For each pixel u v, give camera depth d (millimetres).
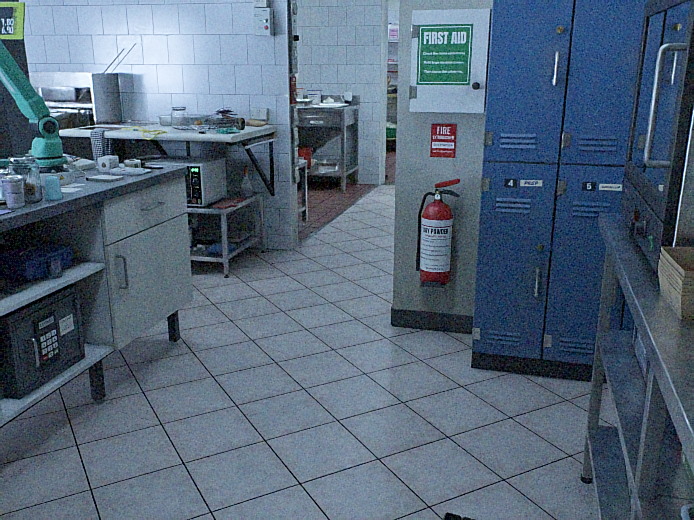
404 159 3339
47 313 2418
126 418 2662
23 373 2326
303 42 7625
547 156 2707
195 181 4259
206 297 4041
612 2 2503
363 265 4680
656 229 1417
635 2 2484
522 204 2783
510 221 2815
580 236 2757
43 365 2408
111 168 2985
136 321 2869
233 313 3777
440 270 3271
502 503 2149
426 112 3249
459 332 3495
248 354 3243
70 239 2668
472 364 3087
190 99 4951
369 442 2489
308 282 4314
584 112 2627
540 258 2823
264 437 2523
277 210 5006
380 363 3145
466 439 2510
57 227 2669
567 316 2859
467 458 2391
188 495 2188
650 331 1146
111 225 2645
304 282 4314
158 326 3591
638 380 1786
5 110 3170
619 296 2781
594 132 2637
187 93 4945
